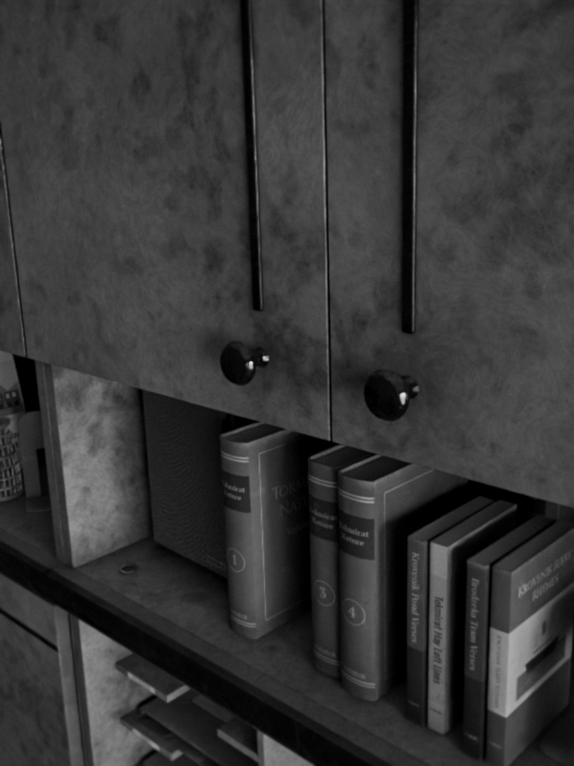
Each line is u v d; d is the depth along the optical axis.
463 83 0.517
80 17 0.761
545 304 0.510
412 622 0.713
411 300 0.574
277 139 0.630
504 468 0.555
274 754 0.931
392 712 0.752
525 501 0.827
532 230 0.506
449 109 0.527
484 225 0.527
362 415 0.630
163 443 1.007
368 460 0.765
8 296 0.959
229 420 0.917
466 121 0.521
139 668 1.087
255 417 0.713
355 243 0.600
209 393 0.748
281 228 0.647
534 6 0.477
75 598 0.973
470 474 0.574
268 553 0.862
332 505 0.758
